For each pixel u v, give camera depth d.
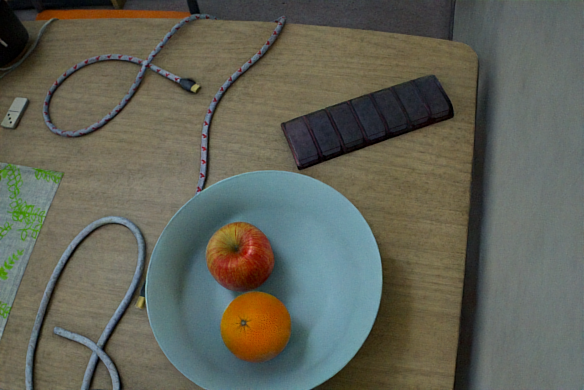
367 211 0.571
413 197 0.577
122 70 0.635
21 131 0.606
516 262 0.413
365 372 0.517
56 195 0.576
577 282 0.269
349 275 0.531
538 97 0.396
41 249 0.554
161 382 0.510
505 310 0.428
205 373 0.470
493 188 0.555
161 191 0.577
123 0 1.622
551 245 0.324
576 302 0.267
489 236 0.545
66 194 0.576
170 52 0.644
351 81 0.627
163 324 0.479
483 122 0.681
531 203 0.387
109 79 0.631
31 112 0.616
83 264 0.549
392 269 0.551
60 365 0.512
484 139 0.657
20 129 0.607
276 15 1.605
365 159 0.592
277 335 0.469
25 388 0.503
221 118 0.609
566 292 0.285
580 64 0.296
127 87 0.626
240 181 0.520
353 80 0.628
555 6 0.361
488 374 0.457
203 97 0.619
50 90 0.618
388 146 0.598
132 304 0.535
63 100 0.621
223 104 0.616
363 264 0.513
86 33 0.659
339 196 0.512
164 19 0.664
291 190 0.530
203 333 0.513
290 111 0.612
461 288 0.545
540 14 0.408
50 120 0.611
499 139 0.551
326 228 0.544
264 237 0.505
